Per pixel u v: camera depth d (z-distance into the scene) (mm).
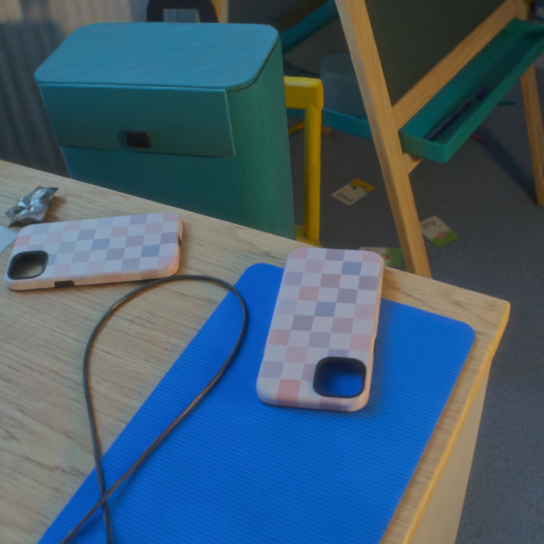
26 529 475
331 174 1804
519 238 1588
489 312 573
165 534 463
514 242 1580
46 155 1231
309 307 575
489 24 1311
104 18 1263
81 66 844
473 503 1164
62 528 470
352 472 483
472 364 540
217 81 784
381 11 1062
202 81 788
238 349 567
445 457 491
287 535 455
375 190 1746
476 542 1115
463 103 1241
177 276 629
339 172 1807
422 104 1176
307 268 605
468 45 1262
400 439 497
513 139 1845
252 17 1297
